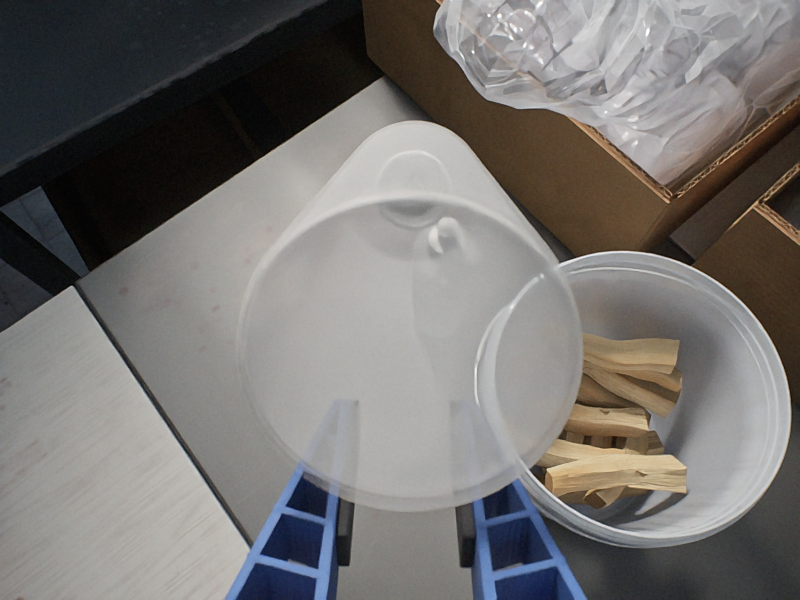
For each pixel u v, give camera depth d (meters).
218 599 0.539
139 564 0.550
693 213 0.638
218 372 0.610
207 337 0.623
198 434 0.589
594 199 0.549
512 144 0.601
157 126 1.475
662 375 0.492
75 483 0.577
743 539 0.543
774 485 0.557
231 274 0.647
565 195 0.583
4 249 0.850
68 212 1.335
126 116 0.741
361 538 0.552
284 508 0.103
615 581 0.534
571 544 0.545
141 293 0.642
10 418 0.600
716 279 0.559
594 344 0.486
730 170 0.562
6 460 0.586
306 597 0.095
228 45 0.754
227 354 0.616
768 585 0.529
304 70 1.520
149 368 0.614
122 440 0.589
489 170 0.672
